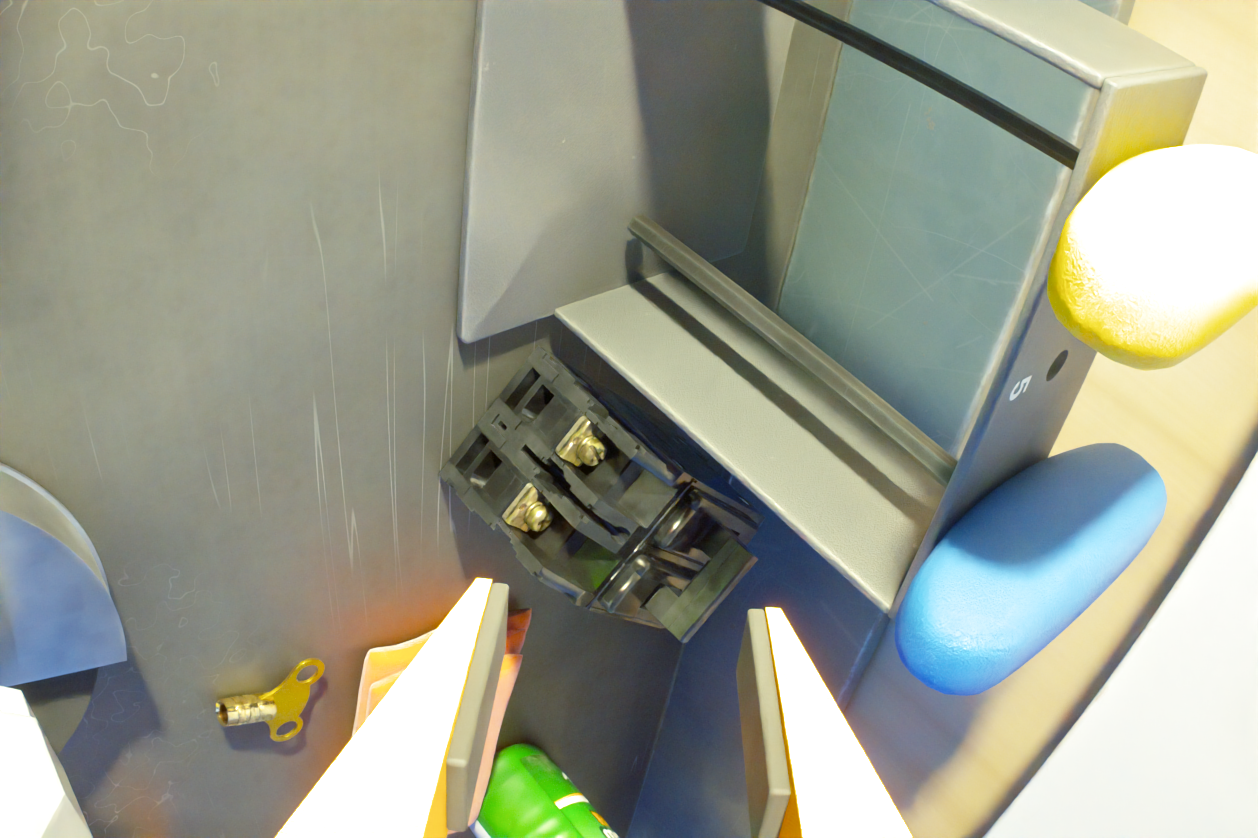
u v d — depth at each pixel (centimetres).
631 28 25.9
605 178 28.8
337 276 25.4
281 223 23.4
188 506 26.5
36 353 20.8
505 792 44.8
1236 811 26.1
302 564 30.9
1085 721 30.5
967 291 31.6
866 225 34.1
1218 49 23.2
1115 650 33.0
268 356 25.5
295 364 26.2
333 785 8.5
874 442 28.0
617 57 26.2
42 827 18.1
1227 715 25.7
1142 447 29.9
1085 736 30.6
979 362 32.2
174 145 20.3
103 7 17.3
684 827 59.3
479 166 25.7
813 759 9.5
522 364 32.0
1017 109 27.7
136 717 29.8
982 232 30.4
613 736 54.1
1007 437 20.9
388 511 32.0
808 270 37.0
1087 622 33.7
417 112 23.9
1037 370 19.8
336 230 24.5
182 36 18.8
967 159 29.8
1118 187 15.0
